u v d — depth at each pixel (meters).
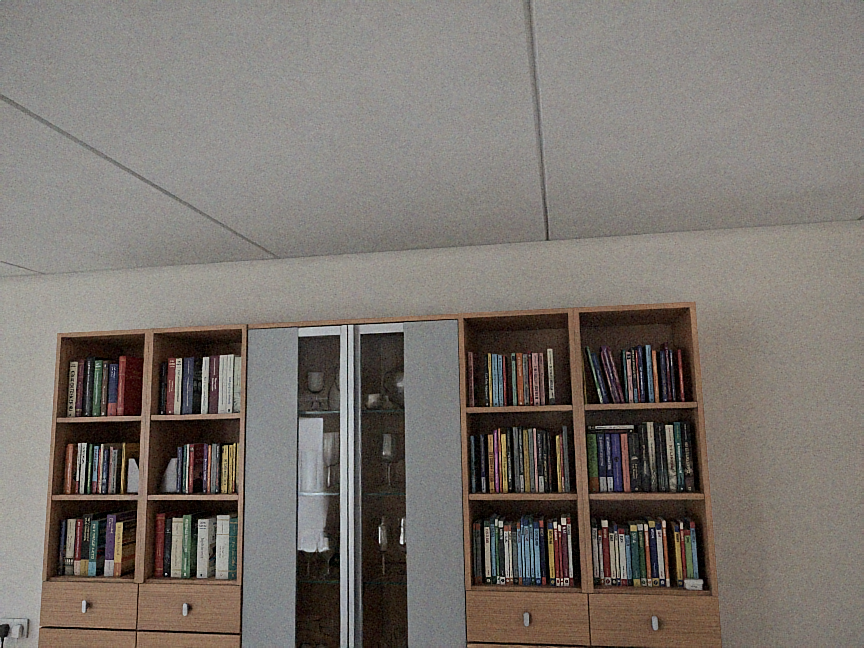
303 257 3.125
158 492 2.701
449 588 2.390
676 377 2.462
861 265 2.692
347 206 2.422
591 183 2.240
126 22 1.308
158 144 1.866
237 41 1.379
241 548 2.539
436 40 1.390
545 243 2.932
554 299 2.891
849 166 2.135
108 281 3.290
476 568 2.430
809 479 2.616
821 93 1.651
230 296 3.163
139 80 1.524
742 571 2.612
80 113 1.676
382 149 1.931
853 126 1.842
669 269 2.823
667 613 2.246
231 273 3.179
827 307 2.692
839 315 2.680
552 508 2.749
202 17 1.297
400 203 2.401
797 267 2.734
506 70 1.514
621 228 2.767
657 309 2.409
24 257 3.029
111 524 2.706
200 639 2.516
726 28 1.369
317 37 1.371
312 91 1.590
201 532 2.630
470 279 2.969
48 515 2.699
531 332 2.866
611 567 2.364
